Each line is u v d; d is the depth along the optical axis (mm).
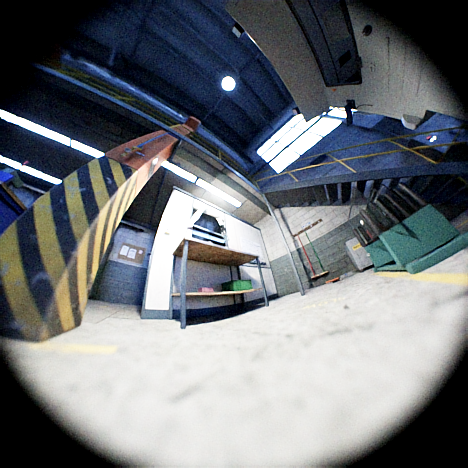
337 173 2241
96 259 456
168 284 1210
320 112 777
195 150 1917
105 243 559
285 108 5070
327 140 2580
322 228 2347
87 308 603
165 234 1550
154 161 1055
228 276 1968
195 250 1390
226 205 3377
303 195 2656
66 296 192
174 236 1648
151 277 1106
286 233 3166
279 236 3330
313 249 2339
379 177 925
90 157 1258
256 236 3582
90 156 1244
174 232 1683
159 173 2151
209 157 2099
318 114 808
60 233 226
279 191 2714
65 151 880
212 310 1386
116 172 580
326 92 555
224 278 1883
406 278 237
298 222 2950
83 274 323
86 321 328
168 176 2273
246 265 2480
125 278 2180
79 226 308
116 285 1921
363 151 1648
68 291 207
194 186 2655
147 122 1241
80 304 278
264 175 4788
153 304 953
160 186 2230
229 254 1631
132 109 1020
